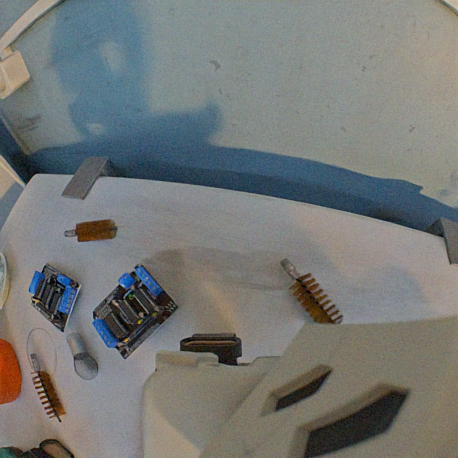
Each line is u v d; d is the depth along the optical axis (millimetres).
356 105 185
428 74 111
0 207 232
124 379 126
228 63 176
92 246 183
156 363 50
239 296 165
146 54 166
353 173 278
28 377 103
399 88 144
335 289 168
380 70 137
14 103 192
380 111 179
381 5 74
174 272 174
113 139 299
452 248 180
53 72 162
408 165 228
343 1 86
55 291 145
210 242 188
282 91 197
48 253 176
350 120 205
